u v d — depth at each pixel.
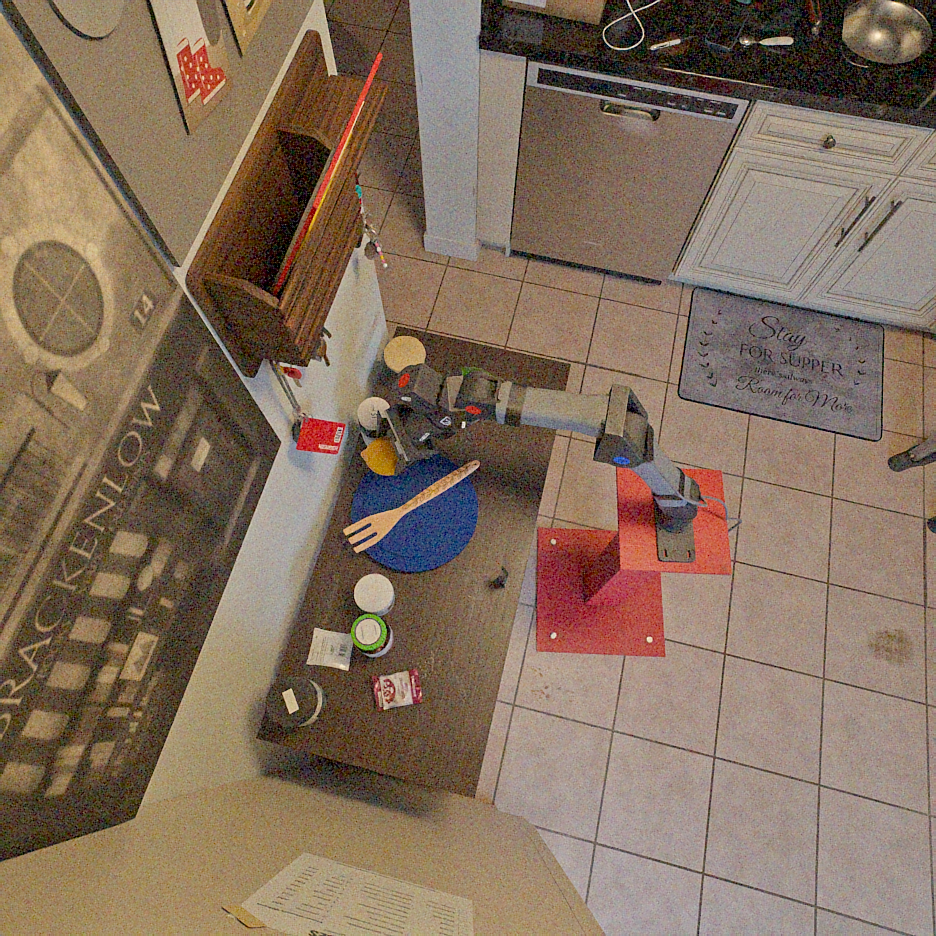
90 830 0.664
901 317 2.305
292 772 1.461
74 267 0.464
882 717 1.972
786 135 1.794
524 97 1.916
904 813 1.879
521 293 2.518
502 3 1.753
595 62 1.708
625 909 1.781
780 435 2.312
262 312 0.699
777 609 2.086
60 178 0.434
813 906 1.793
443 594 1.254
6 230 0.403
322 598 1.248
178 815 0.834
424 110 1.995
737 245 2.187
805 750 1.934
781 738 1.945
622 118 1.849
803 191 1.937
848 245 2.074
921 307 2.254
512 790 1.884
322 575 1.264
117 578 0.604
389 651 1.214
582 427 1.010
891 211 1.878
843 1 1.775
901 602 2.100
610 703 1.975
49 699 0.549
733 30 1.716
